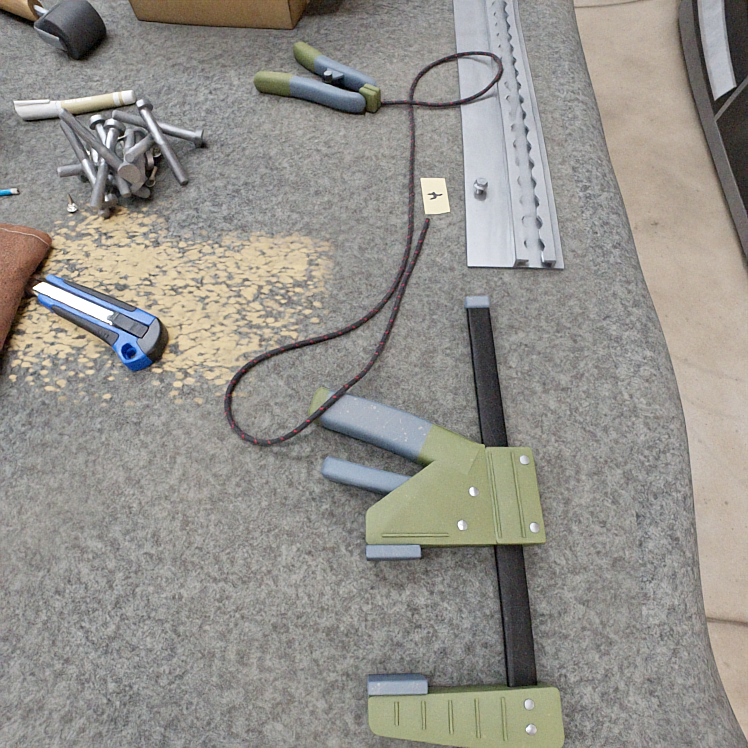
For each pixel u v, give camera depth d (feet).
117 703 0.986
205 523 1.141
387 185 1.558
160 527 1.141
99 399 1.284
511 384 1.259
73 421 1.260
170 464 1.203
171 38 1.978
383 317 1.357
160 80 1.853
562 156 1.589
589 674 0.981
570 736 0.935
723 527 3.541
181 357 1.327
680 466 1.166
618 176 5.031
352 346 1.322
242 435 1.209
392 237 1.471
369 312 1.348
